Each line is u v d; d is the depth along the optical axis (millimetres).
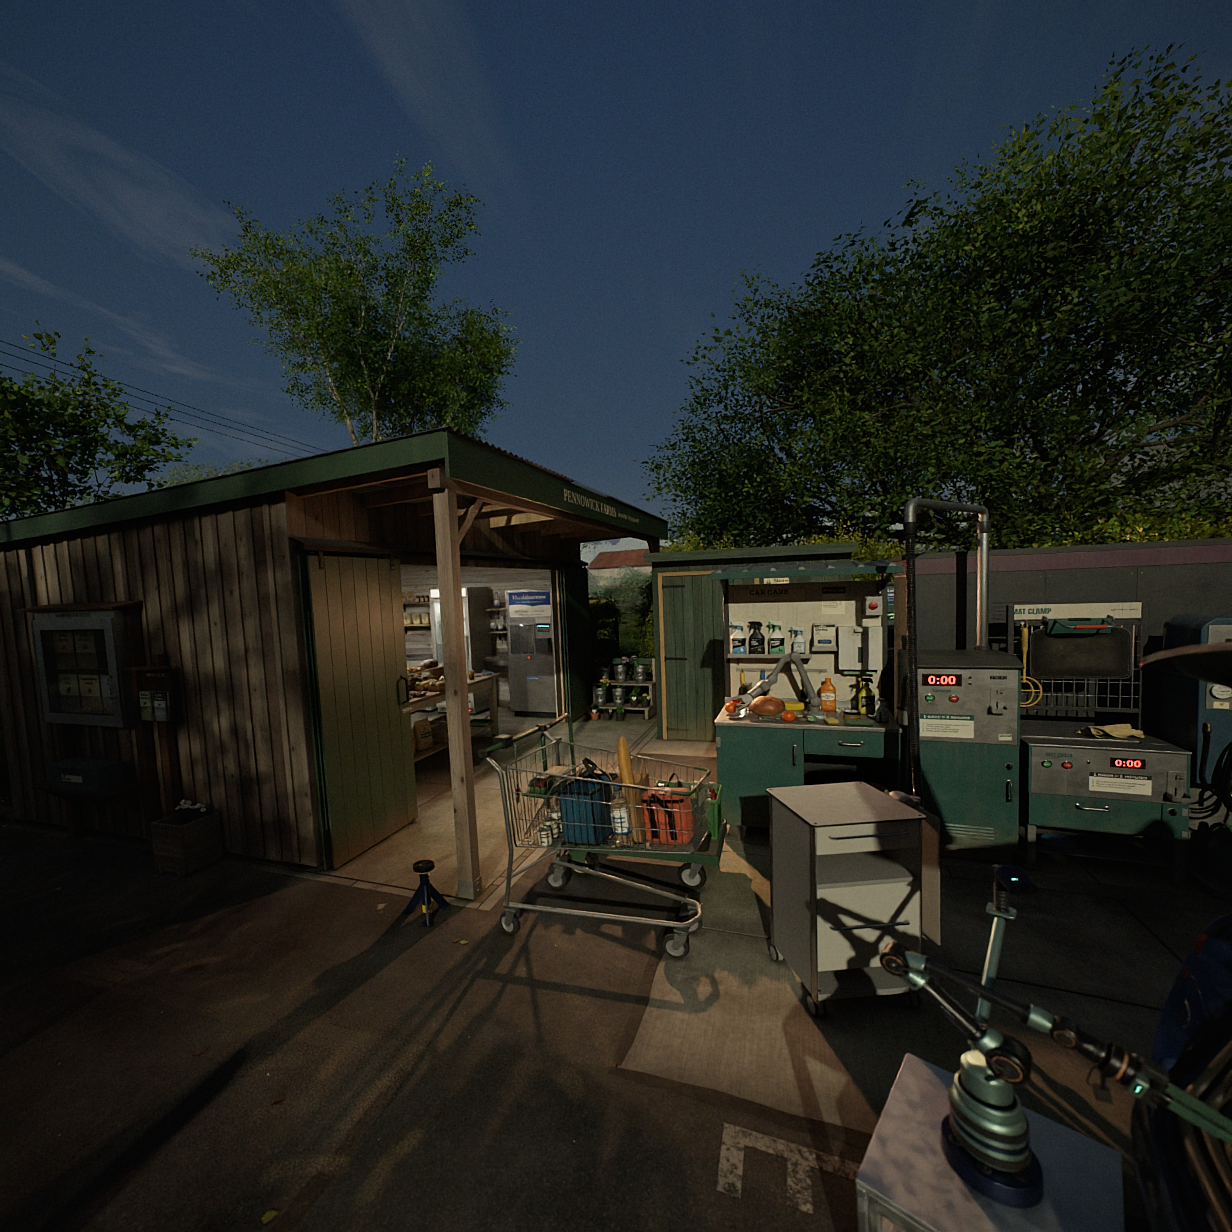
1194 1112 1155
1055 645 3627
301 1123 1982
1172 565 3704
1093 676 3577
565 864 3399
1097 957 2685
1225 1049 1278
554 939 2948
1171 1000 1395
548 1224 1648
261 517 3640
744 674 4439
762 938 2889
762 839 4005
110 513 3944
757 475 12122
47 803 4674
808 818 2323
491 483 3437
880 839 2302
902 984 2378
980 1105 1348
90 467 7044
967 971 2605
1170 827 3227
